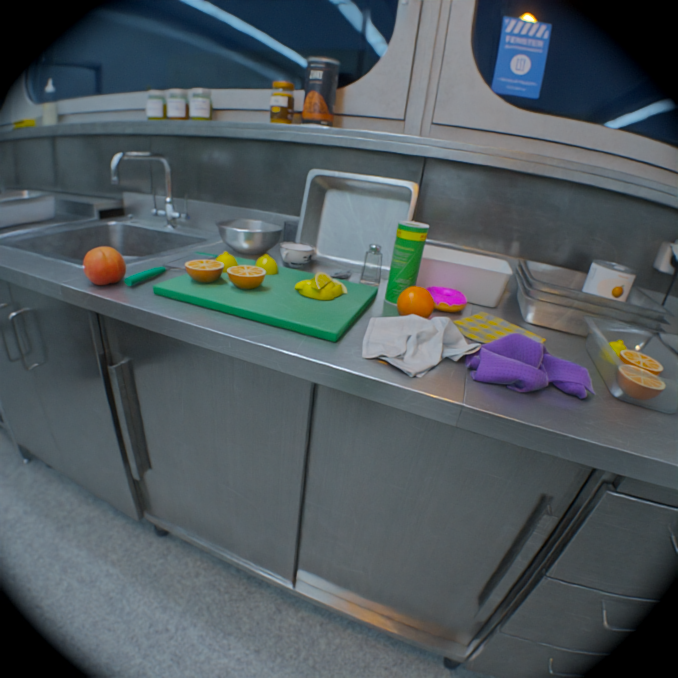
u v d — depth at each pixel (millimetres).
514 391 535
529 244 984
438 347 588
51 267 798
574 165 779
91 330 743
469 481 605
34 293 780
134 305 655
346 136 941
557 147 872
